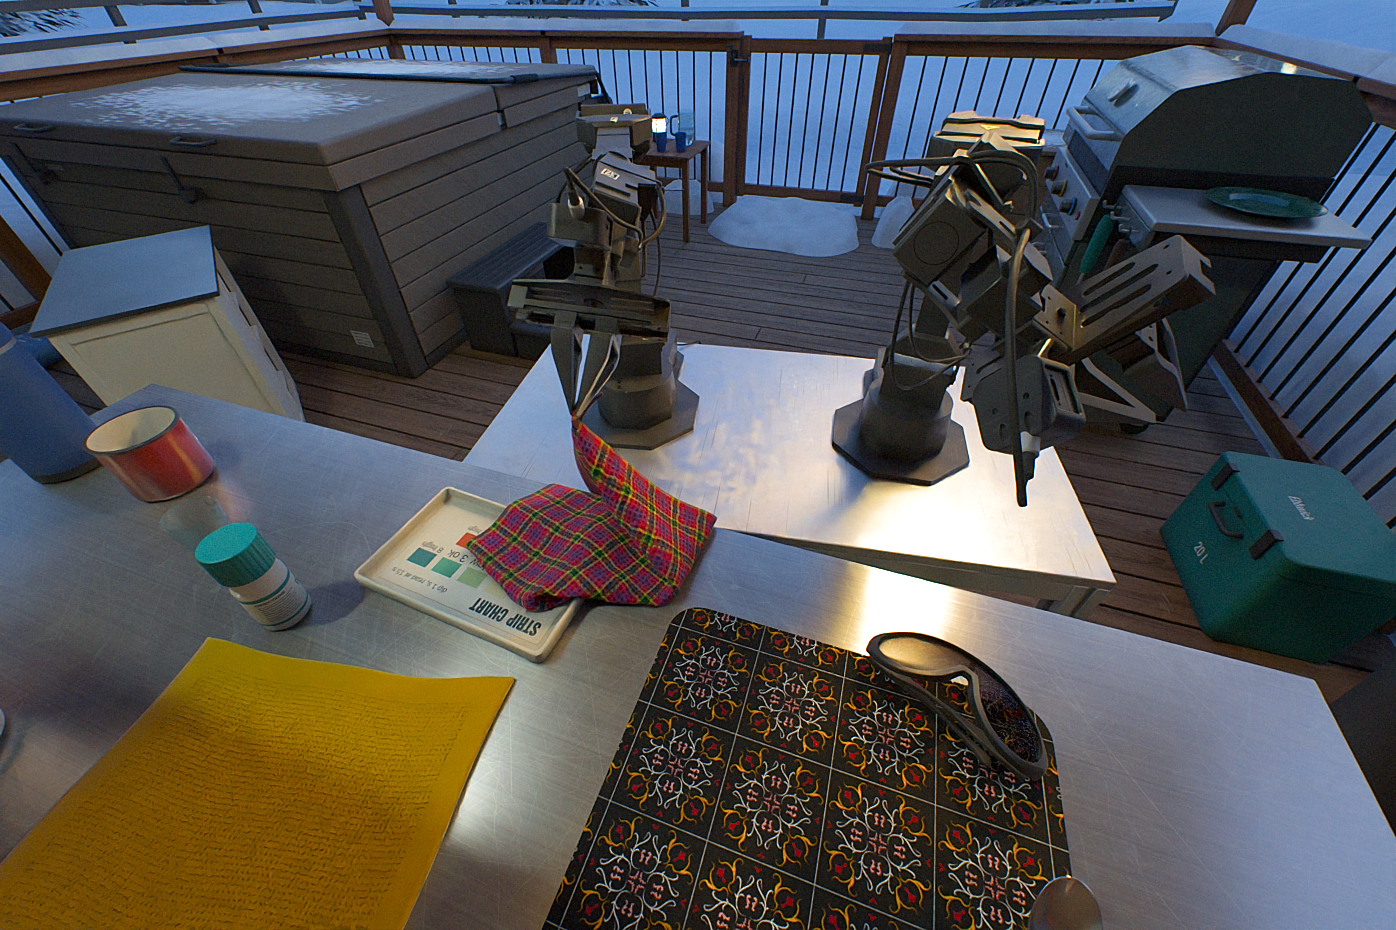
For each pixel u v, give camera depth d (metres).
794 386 0.995
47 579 0.577
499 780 0.427
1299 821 0.398
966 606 0.536
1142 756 0.433
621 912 0.363
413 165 2.226
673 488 0.803
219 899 0.371
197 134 1.973
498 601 0.543
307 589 0.563
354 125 1.996
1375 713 1.034
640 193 0.591
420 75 2.609
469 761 0.432
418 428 2.221
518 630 0.519
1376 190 3.018
